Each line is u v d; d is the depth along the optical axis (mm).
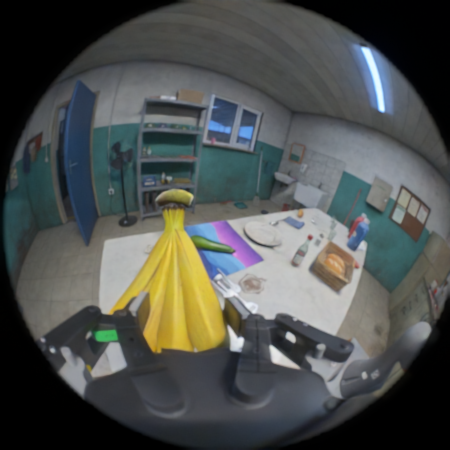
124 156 1267
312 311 397
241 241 691
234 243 667
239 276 506
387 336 539
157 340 77
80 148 808
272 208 3295
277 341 68
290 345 63
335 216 2341
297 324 64
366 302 1150
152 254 140
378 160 1330
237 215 2604
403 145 734
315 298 450
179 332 83
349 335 790
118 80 710
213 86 1519
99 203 1570
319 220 1207
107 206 1686
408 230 984
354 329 839
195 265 138
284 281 516
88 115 714
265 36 393
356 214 1946
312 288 495
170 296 109
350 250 831
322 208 2564
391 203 1281
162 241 145
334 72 569
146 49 449
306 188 2258
